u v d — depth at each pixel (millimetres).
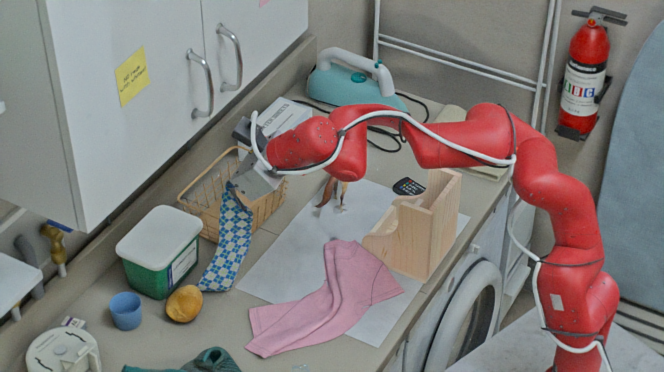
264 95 2914
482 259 3014
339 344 2355
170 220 2462
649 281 3319
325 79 2953
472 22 3278
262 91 2897
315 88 2969
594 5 3050
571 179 2070
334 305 2397
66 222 1900
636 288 3360
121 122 1872
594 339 2178
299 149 2074
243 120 2153
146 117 1934
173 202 2679
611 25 3059
